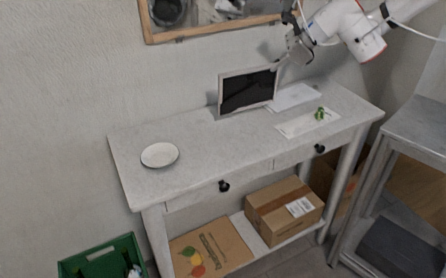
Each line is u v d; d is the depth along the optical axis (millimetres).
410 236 1344
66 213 1081
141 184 793
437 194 1853
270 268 1486
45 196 1001
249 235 1405
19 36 720
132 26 827
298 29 815
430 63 1383
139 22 830
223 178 835
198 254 1329
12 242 1043
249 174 946
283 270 1478
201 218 1486
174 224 1412
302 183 1476
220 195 1453
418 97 1110
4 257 1063
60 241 1142
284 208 1357
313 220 1416
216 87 1078
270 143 924
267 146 913
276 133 963
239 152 892
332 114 1043
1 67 738
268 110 1063
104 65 851
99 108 916
